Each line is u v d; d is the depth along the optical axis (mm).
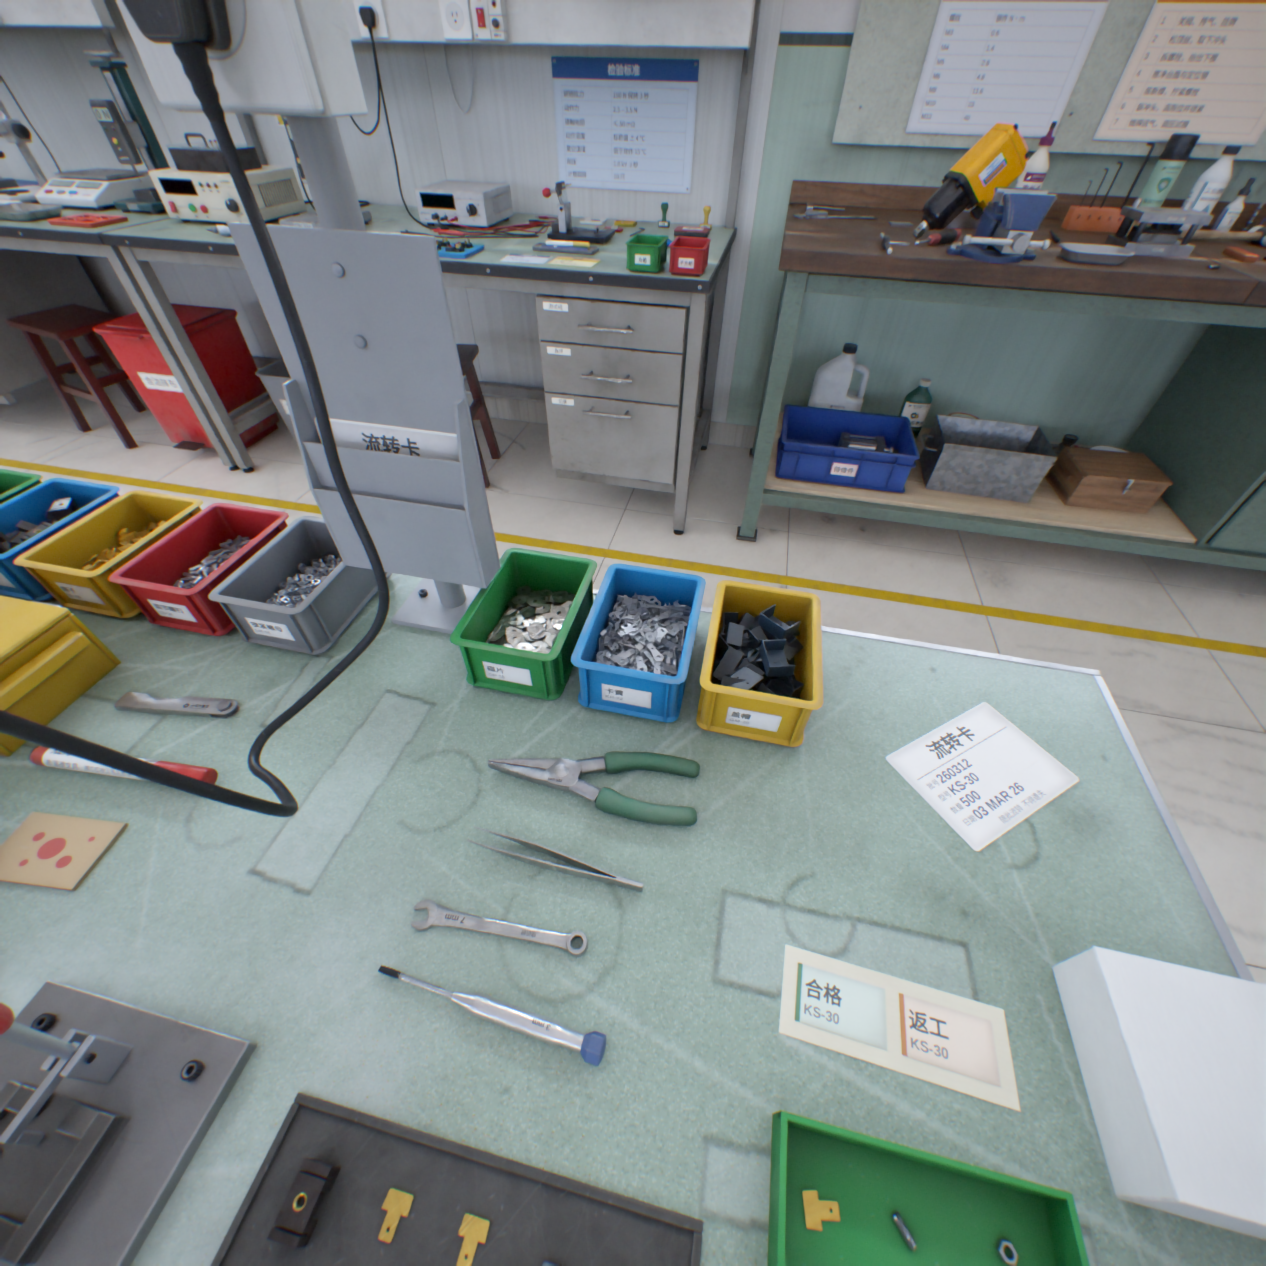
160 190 1656
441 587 515
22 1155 252
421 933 336
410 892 353
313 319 355
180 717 445
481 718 450
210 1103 272
